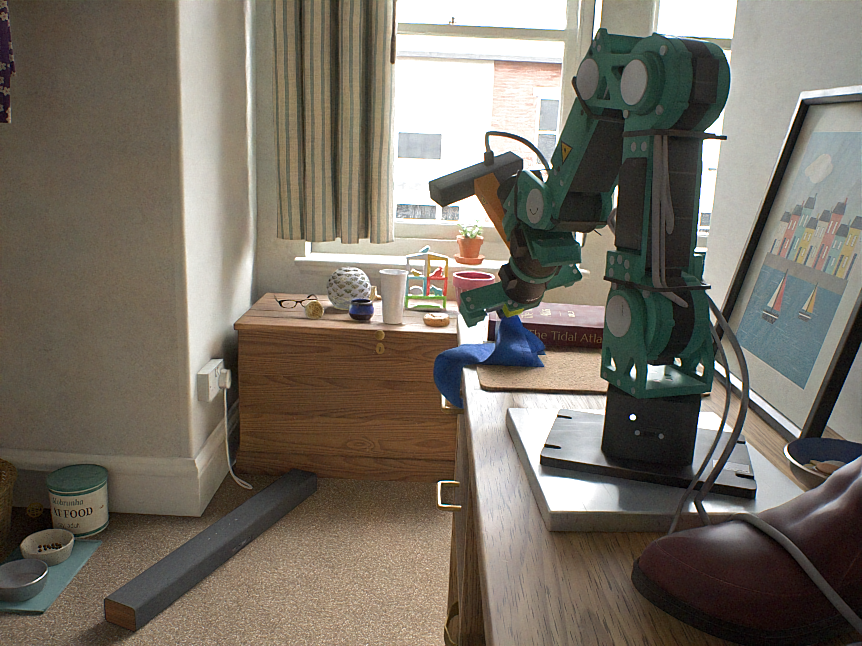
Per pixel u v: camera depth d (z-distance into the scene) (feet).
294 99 8.164
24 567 5.855
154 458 6.865
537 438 2.352
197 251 6.770
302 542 6.601
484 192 2.991
